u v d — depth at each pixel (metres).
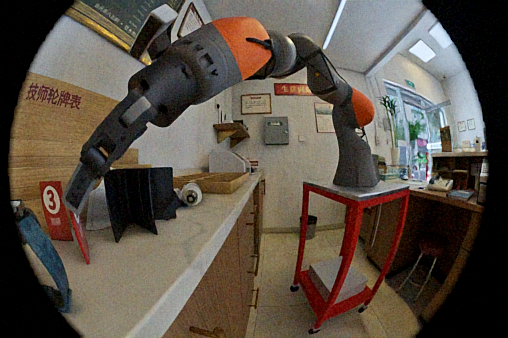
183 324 0.085
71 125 0.174
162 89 0.109
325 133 1.849
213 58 0.135
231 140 1.924
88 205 0.133
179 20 0.556
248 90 1.977
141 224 0.165
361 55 1.296
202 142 1.099
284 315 0.609
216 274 0.207
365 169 0.522
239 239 0.410
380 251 0.776
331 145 1.841
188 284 0.093
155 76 0.103
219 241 0.182
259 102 1.951
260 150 1.973
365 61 1.390
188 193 0.268
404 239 0.585
